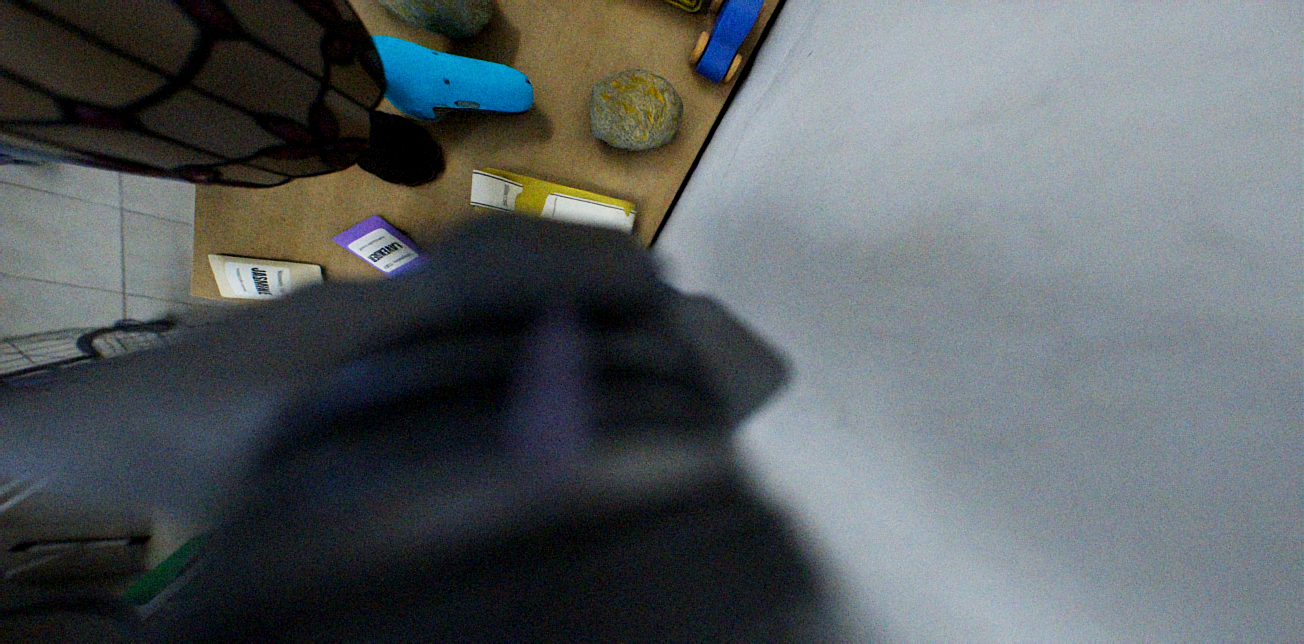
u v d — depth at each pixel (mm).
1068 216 67
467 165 318
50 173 742
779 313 138
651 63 322
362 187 303
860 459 84
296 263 311
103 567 1237
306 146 137
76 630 69
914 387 80
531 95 279
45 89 85
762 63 328
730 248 211
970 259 80
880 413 84
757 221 192
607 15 295
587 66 309
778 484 103
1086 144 69
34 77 83
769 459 111
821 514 87
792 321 129
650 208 392
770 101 259
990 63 98
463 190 327
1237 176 51
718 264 218
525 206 330
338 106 135
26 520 1078
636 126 295
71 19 78
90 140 101
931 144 105
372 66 143
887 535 72
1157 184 58
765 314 147
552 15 284
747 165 246
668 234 388
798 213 157
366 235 310
